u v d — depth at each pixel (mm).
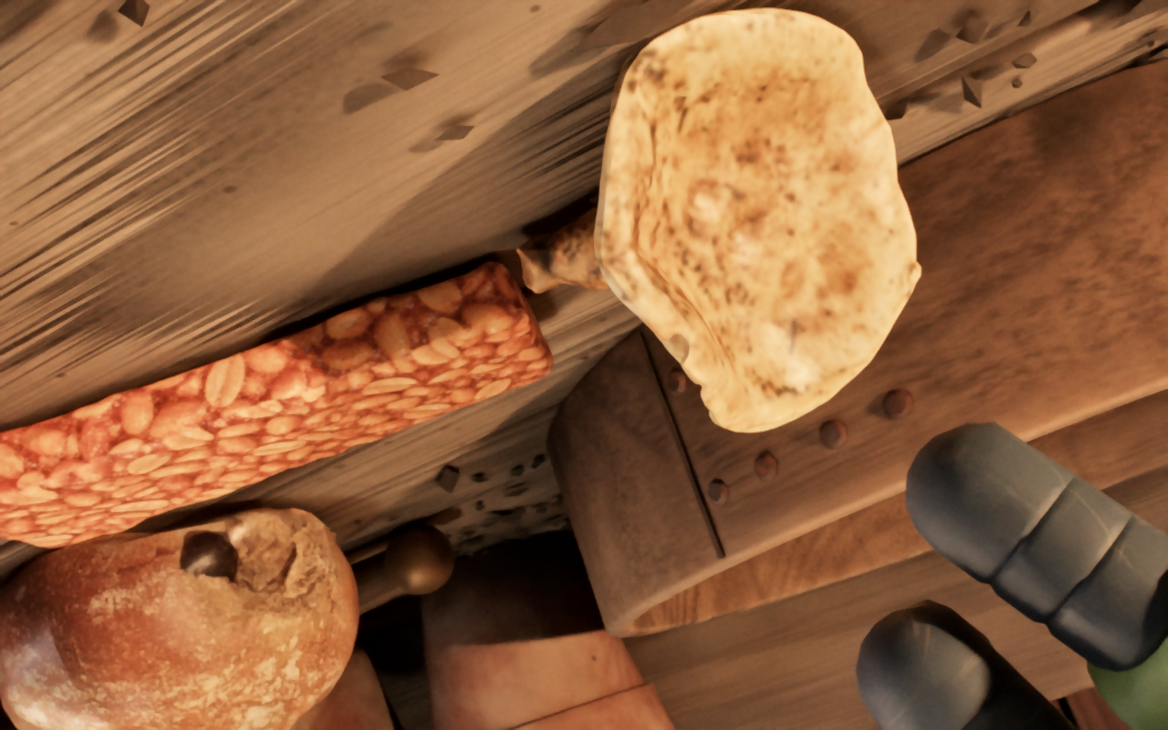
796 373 173
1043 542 97
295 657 293
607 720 439
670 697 541
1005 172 215
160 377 206
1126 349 201
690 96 155
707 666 537
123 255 162
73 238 154
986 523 99
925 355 216
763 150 165
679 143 158
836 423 224
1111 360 202
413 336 198
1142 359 200
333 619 306
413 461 311
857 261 172
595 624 471
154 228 158
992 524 99
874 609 511
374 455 293
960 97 203
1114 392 200
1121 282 204
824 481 226
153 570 273
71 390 199
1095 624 95
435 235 188
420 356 199
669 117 154
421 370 204
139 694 268
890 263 172
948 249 217
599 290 234
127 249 161
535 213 193
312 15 127
